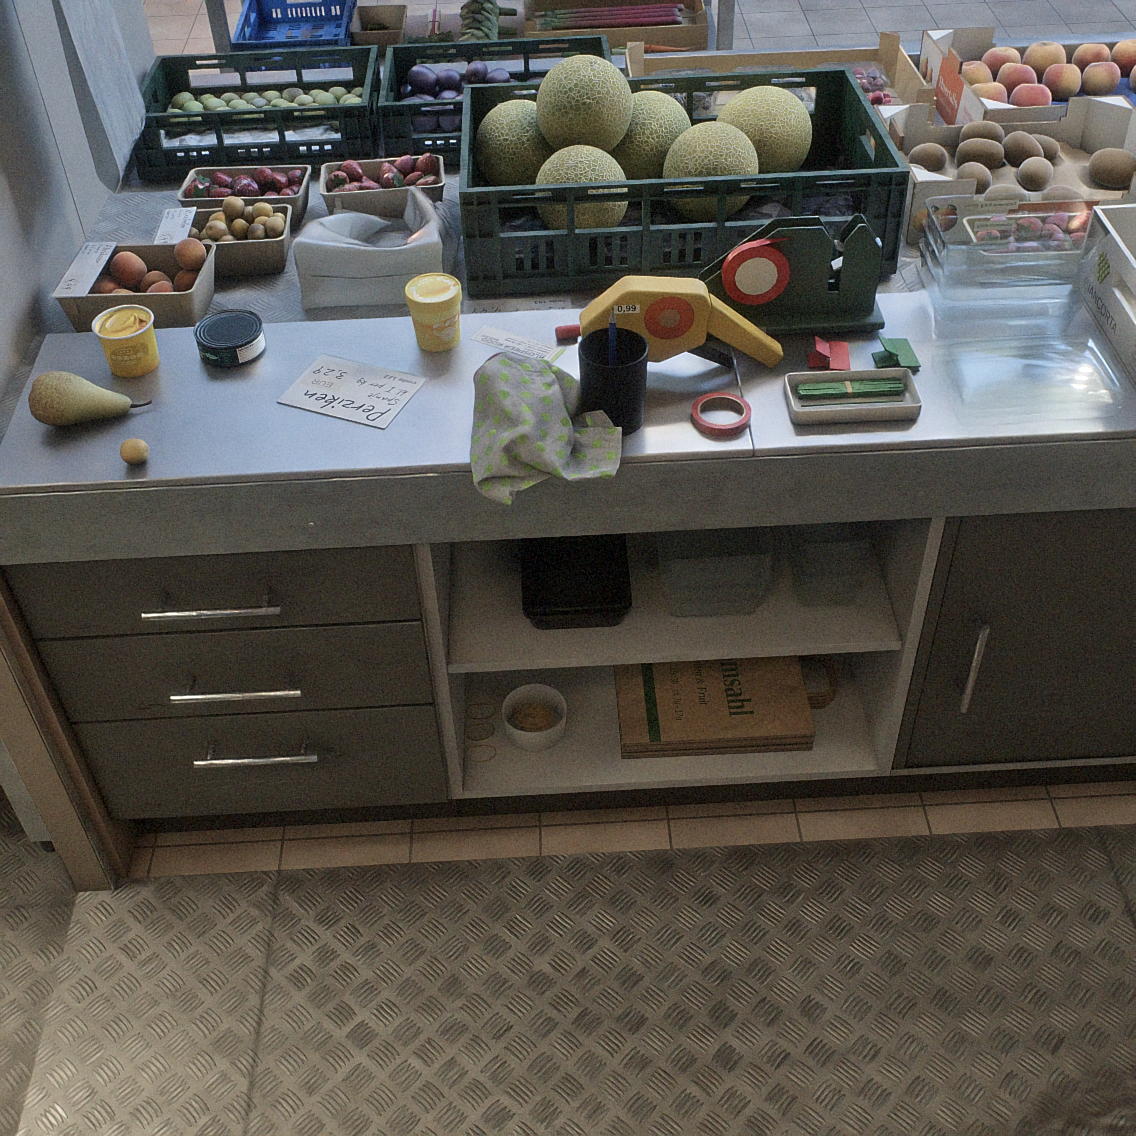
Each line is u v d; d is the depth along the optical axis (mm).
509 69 2512
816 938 1951
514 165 2012
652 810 2122
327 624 1736
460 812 2115
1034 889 2000
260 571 1660
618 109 1919
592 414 1545
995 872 2023
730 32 3558
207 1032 1872
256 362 1689
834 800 2127
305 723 1860
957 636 1837
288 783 1949
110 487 1533
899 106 2131
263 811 1992
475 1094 1797
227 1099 1801
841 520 1618
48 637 1722
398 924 1987
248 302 1894
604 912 1992
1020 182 2068
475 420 1564
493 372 1549
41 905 2027
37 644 1730
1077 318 1709
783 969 1917
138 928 1994
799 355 1668
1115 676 1909
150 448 1569
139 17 2417
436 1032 1862
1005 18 4317
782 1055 1825
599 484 1563
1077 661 1883
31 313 1830
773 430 1561
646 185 1785
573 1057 1831
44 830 2049
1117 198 1935
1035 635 1843
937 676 1892
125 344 1637
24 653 1712
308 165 2277
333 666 1784
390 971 1932
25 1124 1784
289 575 1667
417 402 1619
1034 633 1840
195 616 1647
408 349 1700
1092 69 2393
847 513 1611
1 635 1676
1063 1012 1858
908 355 1644
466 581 1955
